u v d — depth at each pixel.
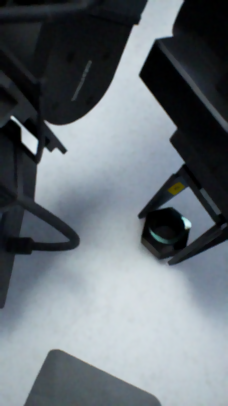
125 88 0.420
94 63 0.197
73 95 0.202
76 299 0.324
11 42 0.183
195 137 0.180
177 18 0.203
